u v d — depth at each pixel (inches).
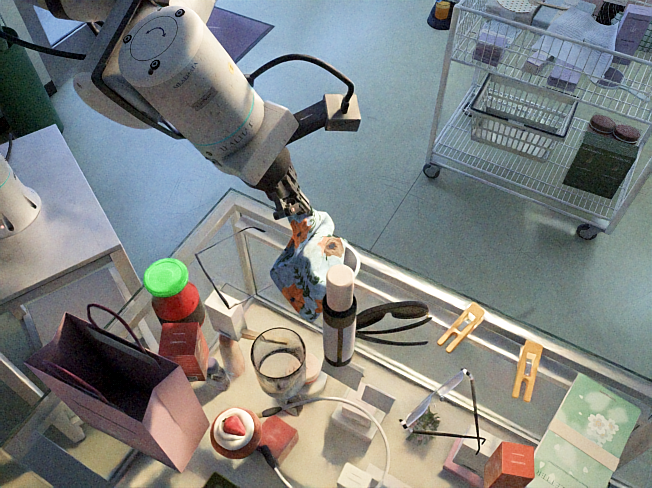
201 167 97.47
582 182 84.11
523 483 29.72
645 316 79.97
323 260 39.10
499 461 29.82
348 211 91.53
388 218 90.63
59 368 24.68
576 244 87.36
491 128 93.06
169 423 29.75
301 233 35.23
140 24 23.26
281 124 26.43
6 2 93.81
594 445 33.54
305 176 96.07
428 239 88.13
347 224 89.98
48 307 70.20
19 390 56.49
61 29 121.55
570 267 84.90
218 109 24.09
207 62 22.63
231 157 26.32
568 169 84.58
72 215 52.18
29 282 47.94
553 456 33.21
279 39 118.84
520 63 113.54
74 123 104.20
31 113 94.94
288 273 39.47
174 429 30.54
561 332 78.61
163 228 89.78
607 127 85.39
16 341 78.42
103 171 97.09
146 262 85.99
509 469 29.04
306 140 101.15
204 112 23.85
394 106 106.29
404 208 91.81
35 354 28.45
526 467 29.09
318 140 101.13
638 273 84.18
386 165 97.43
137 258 86.44
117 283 76.88
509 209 91.53
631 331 78.62
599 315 80.12
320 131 102.48
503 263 85.41
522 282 83.41
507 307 80.98
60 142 57.79
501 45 73.36
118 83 24.18
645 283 83.16
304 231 35.35
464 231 88.99
